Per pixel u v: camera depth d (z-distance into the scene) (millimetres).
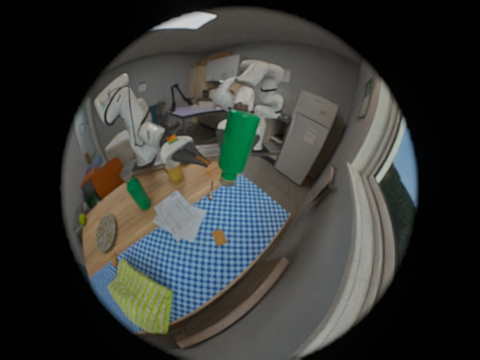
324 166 1642
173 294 213
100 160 782
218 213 466
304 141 1350
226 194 540
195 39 725
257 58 1311
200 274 292
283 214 504
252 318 224
